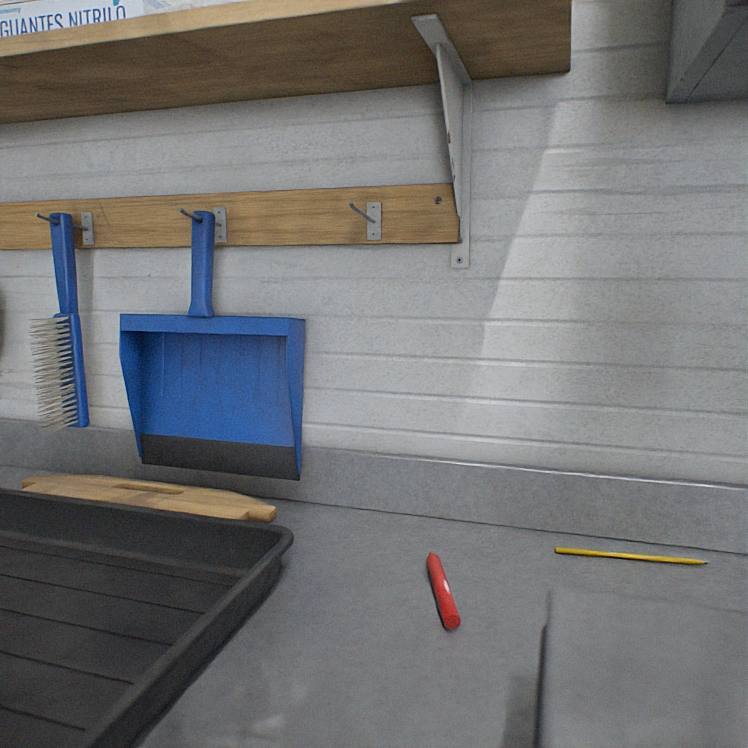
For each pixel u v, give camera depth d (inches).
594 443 29.05
